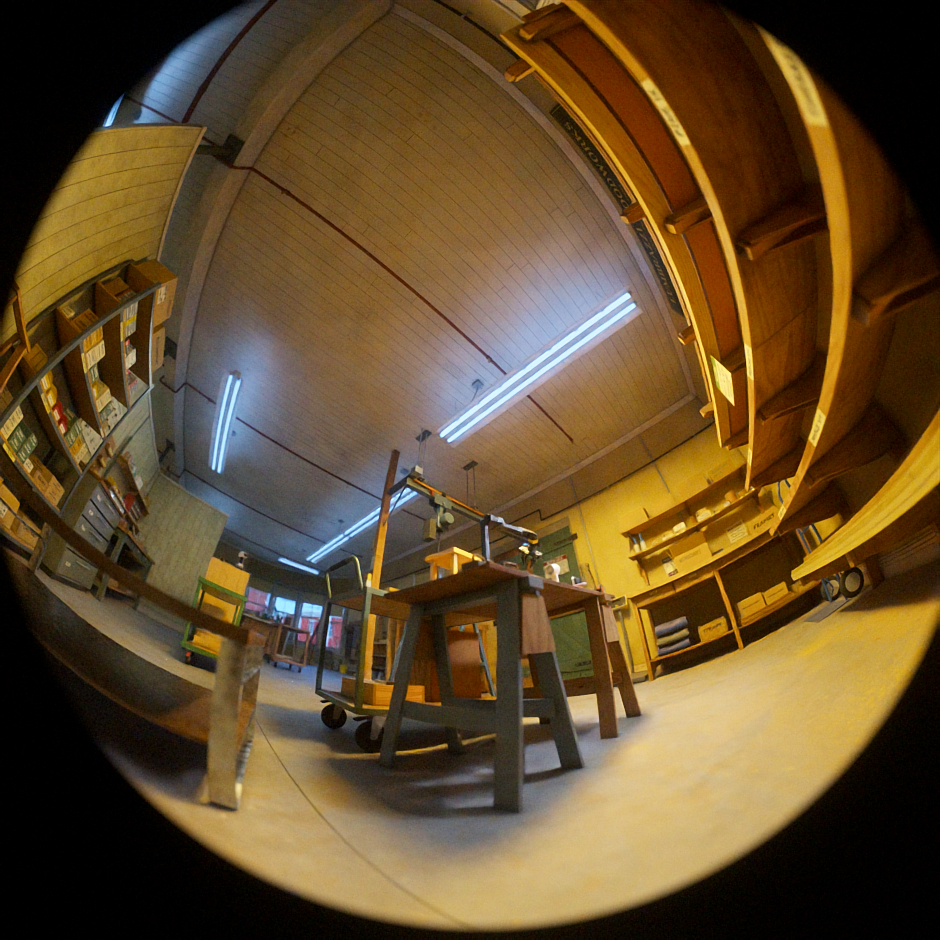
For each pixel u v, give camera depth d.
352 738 0.768
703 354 1.111
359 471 4.294
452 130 1.435
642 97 0.382
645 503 3.321
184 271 1.558
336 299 2.423
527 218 2.026
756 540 1.635
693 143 0.286
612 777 0.361
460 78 1.074
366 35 0.604
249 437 3.628
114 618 0.685
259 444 3.750
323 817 0.169
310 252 2.042
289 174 1.460
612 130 0.496
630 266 2.305
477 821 0.246
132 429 1.771
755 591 1.783
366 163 1.558
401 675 0.842
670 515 2.910
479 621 1.729
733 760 0.193
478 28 0.518
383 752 0.584
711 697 0.677
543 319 2.743
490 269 2.364
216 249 1.731
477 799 0.351
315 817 0.159
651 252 1.888
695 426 3.255
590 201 1.883
